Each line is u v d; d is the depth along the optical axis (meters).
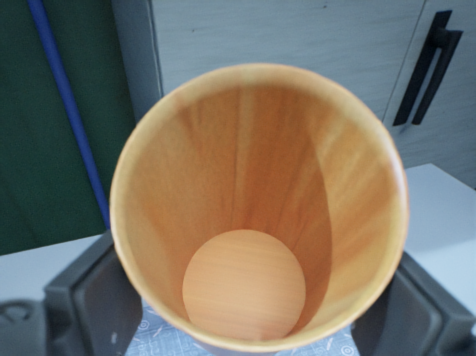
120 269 0.087
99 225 0.917
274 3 0.443
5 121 0.675
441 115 0.689
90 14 0.610
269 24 0.457
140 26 0.471
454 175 0.850
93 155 0.780
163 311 0.081
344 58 0.528
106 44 0.647
